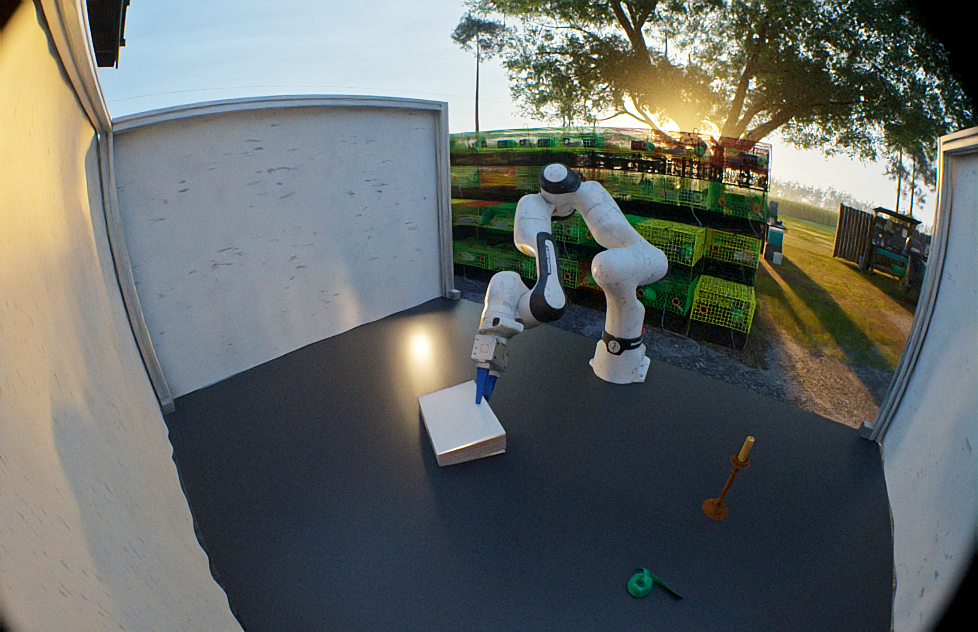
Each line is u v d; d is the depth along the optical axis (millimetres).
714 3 3301
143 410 602
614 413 933
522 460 798
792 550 463
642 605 455
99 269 507
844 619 282
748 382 2580
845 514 483
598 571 529
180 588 276
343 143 1206
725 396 956
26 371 140
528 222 1051
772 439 758
